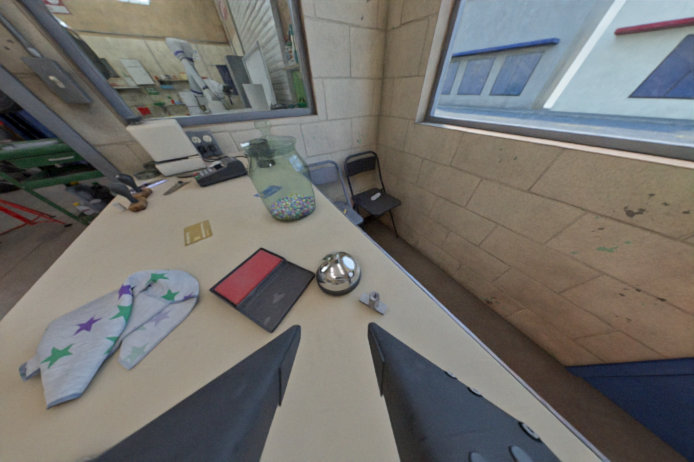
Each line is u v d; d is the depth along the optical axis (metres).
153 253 0.327
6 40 0.437
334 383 0.180
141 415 0.163
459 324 0.225
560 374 0.859
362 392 0.174
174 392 0.175
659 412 0.663
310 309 0.241
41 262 1.457
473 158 0.834
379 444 0.149
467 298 1.173
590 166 0.557
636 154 0.513
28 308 0.245
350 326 0.223
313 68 0.847
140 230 0.382
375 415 0.162
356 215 1.193
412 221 1.410
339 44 0.849
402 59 0.922
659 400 0.649
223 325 0.225
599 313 0.687
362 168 1.361
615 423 0.731
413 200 1.299
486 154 0.783
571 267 0.700
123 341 0.205
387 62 1.003
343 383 0.180
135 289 0.239
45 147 1.292
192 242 0.348
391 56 0.967
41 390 0.176
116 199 0.495
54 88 0.492
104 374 0.186
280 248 0.334
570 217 0.643
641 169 0.486
